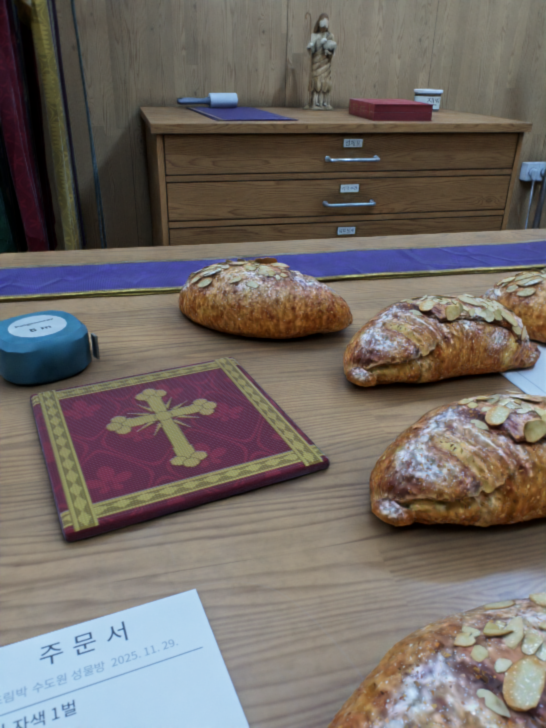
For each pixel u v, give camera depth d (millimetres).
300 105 2394
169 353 520
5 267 706
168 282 671
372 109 1917
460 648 197
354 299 647
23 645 259
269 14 2226
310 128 1806
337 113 2155
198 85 2273
